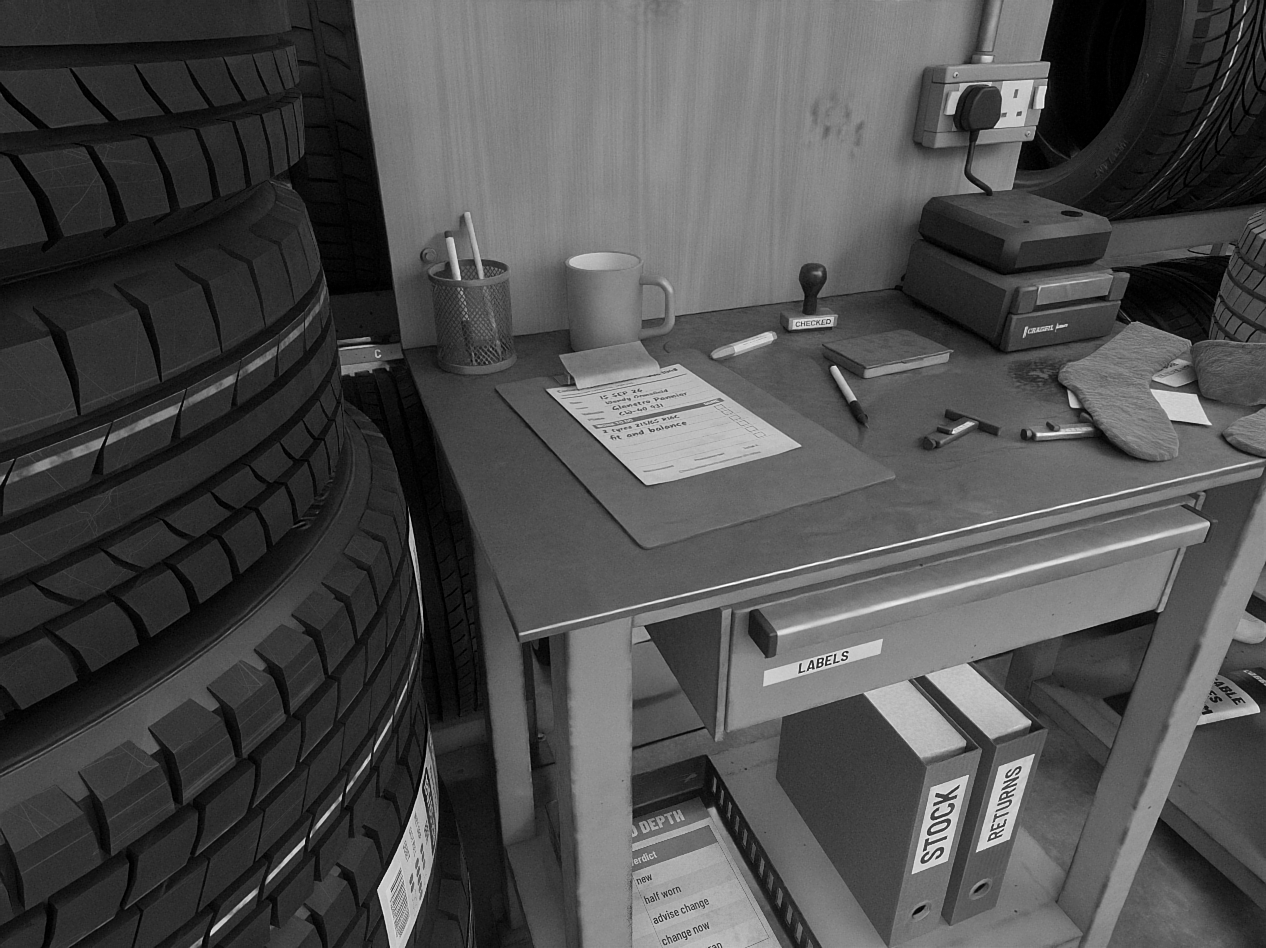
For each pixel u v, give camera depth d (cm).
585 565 57.5
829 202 103.9
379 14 78.5
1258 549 84.6
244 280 40.6
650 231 97.2
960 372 87.7
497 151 87.4
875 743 103.7
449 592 124.5
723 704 67.1
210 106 35.9
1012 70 99.7
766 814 127.1
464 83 83.5
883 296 110.4
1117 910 111.3
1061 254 91.4
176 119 35.0
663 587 55.4
